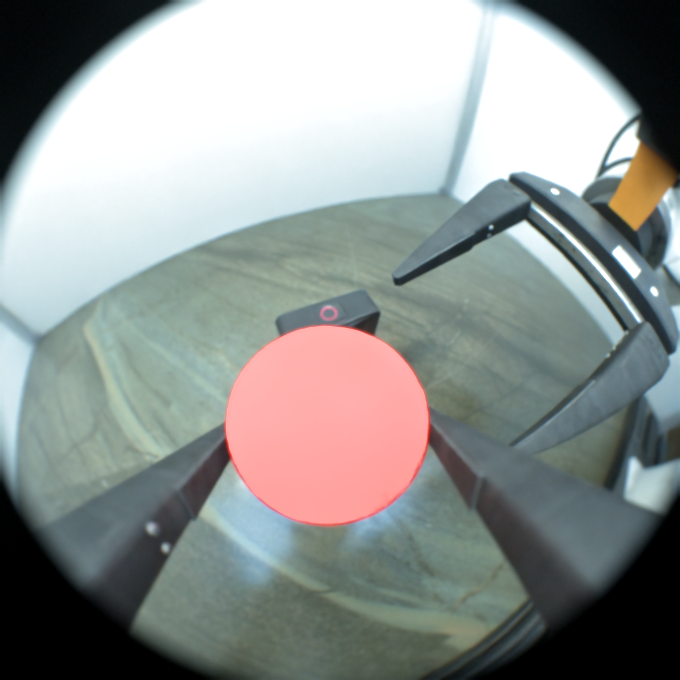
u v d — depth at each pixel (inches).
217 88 6.65
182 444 6.79
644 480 2.96
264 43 5.44
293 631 3.17
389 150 14.87
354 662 2.33
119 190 7.72
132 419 6.95
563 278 13.69
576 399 2.30
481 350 9.76
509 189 3.93
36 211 4.22
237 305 10.70
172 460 2.01
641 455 4.34
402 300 11.28
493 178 15.68
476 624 2.88
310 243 13.76
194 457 2.17
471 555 4.82
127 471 5.65
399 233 14.97
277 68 7.06
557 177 10.34
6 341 4.82
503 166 14.11
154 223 10.71
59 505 3.36
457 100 12.12
